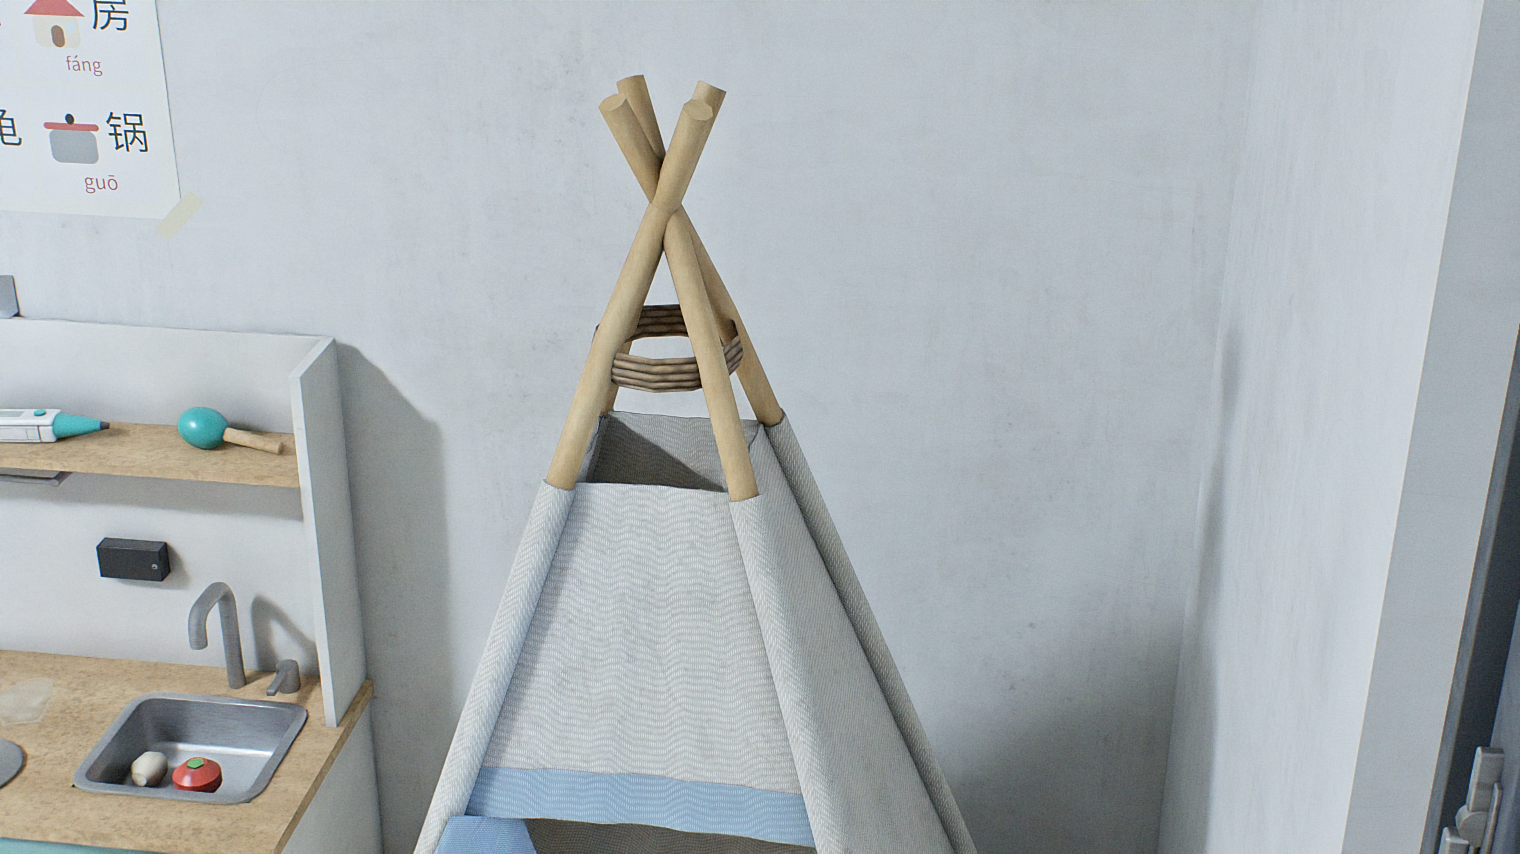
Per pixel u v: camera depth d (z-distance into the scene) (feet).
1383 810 3.378
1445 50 3.005
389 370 6.359
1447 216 2.918
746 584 4.479
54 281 6.384
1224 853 4.982
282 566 6.665
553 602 4.546
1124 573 6.316
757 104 5.807
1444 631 3.214
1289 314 4.460
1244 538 4.990
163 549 6.663
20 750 6.385
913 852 5.470
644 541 4.507
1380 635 3.233
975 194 5.836
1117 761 6.628
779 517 4.811
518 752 4.605
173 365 6.384
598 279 6.120
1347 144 3.832
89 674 6.835
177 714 6.698
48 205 6.262
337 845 6.631
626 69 5.815
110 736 6.468
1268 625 4.473
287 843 6.143
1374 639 3.256
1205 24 5.531
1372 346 3.440
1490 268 2.942
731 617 4.500
